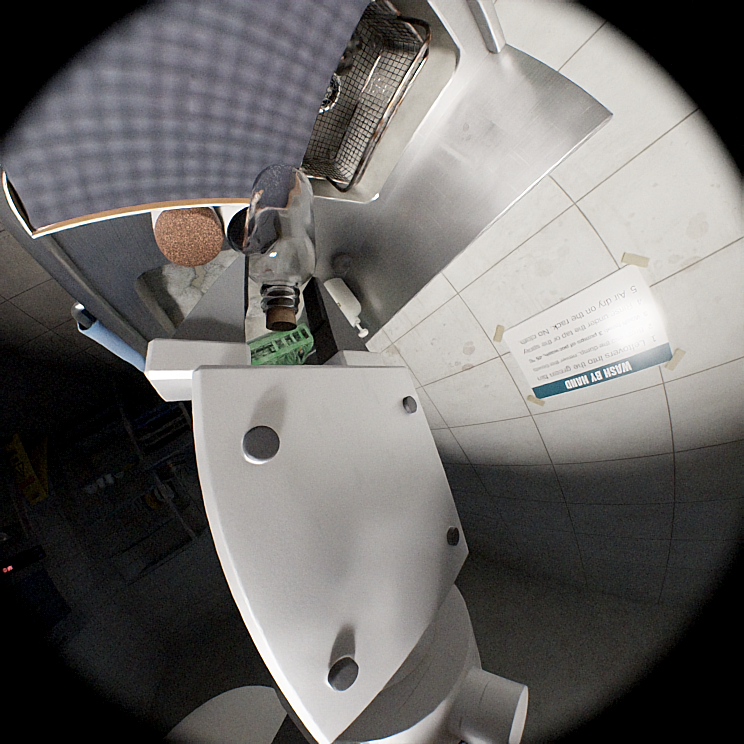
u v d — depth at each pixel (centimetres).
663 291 12.8
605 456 27.8
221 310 5.4
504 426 48.4
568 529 39.5
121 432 117.5
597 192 14.6
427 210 35.9
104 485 93.8
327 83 6.6
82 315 18.6
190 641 77.6
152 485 113.8
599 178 13.3
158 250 20.3
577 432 32.5
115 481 116.5
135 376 126.6
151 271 26.9
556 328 29.7
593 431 29.3
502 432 49.7
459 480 74.2
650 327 16.0
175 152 6.2
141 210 7.4
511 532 61.5
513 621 43.8
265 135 8.4
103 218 5.8
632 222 12.8
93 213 5.1
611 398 24.8
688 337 11.1
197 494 157.3
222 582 128.0
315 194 30.5
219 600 116.5
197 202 10.0
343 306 60.2
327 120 27.2
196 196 9.5
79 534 72.3
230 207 17.0
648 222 10.9
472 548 92.6
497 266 33.6
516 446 47.5
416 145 27.6
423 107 20.4
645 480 20.1
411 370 67.3
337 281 62.5
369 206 40.1
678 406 14.0
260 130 7.9
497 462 55.1
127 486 121.9
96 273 14.9
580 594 35.1
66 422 84.8
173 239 14.2
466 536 91.2
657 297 13.9
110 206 5.7
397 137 26.9
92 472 102.9
